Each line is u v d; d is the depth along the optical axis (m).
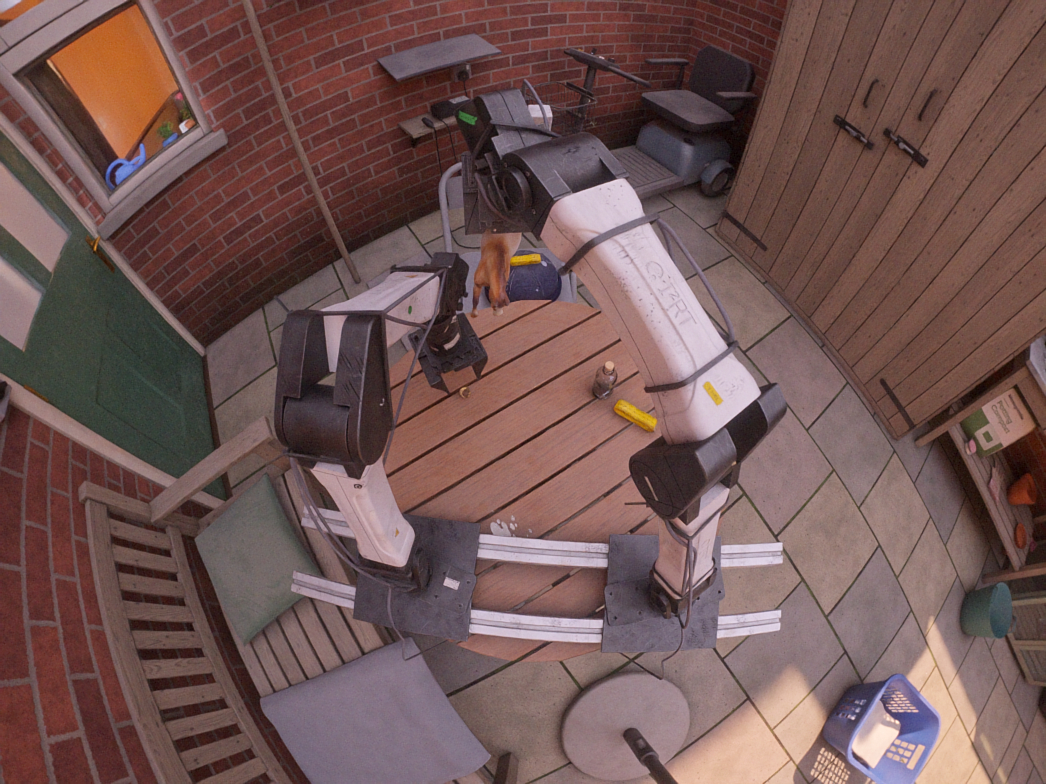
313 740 0.708
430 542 0.644
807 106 1.038
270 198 1.439
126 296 1.075
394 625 0.551
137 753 0.313
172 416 1.245
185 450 1.252
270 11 0.724
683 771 0.966
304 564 0.872
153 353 1.231
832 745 0.872
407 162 1.741
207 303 1.602
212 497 1.284
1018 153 0.395
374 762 0.697
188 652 0.683
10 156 0.366
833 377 1.624
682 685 1.130
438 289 0.486
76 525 0.500
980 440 1.090
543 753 1.041
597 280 0.277
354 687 0.779
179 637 0.634
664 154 1.969
